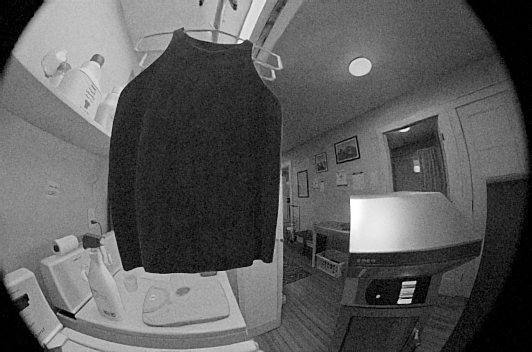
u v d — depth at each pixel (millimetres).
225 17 645
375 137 1677
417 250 255
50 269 118
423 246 251
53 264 136
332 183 2500
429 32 329
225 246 246
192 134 251
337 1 456
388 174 1492
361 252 365
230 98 285
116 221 186
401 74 899
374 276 442
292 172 3765
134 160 222
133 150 221
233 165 271
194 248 227
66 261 192
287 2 346
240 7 577
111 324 168
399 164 3248
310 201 3068
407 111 1173
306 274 1902
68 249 221
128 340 167
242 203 270
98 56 259
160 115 232
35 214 161
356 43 753
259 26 477
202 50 275
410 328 261
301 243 2694
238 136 282
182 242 223
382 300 403
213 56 284
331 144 2519
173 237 218
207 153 258
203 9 557
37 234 152
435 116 855
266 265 981
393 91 1193
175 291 404
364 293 470
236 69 301
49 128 207
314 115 2065
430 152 2027
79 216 427
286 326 944
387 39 603
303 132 2743
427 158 2117
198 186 244
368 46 742
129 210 210
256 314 890
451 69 474
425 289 288
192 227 231
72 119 233
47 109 139
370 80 1138
